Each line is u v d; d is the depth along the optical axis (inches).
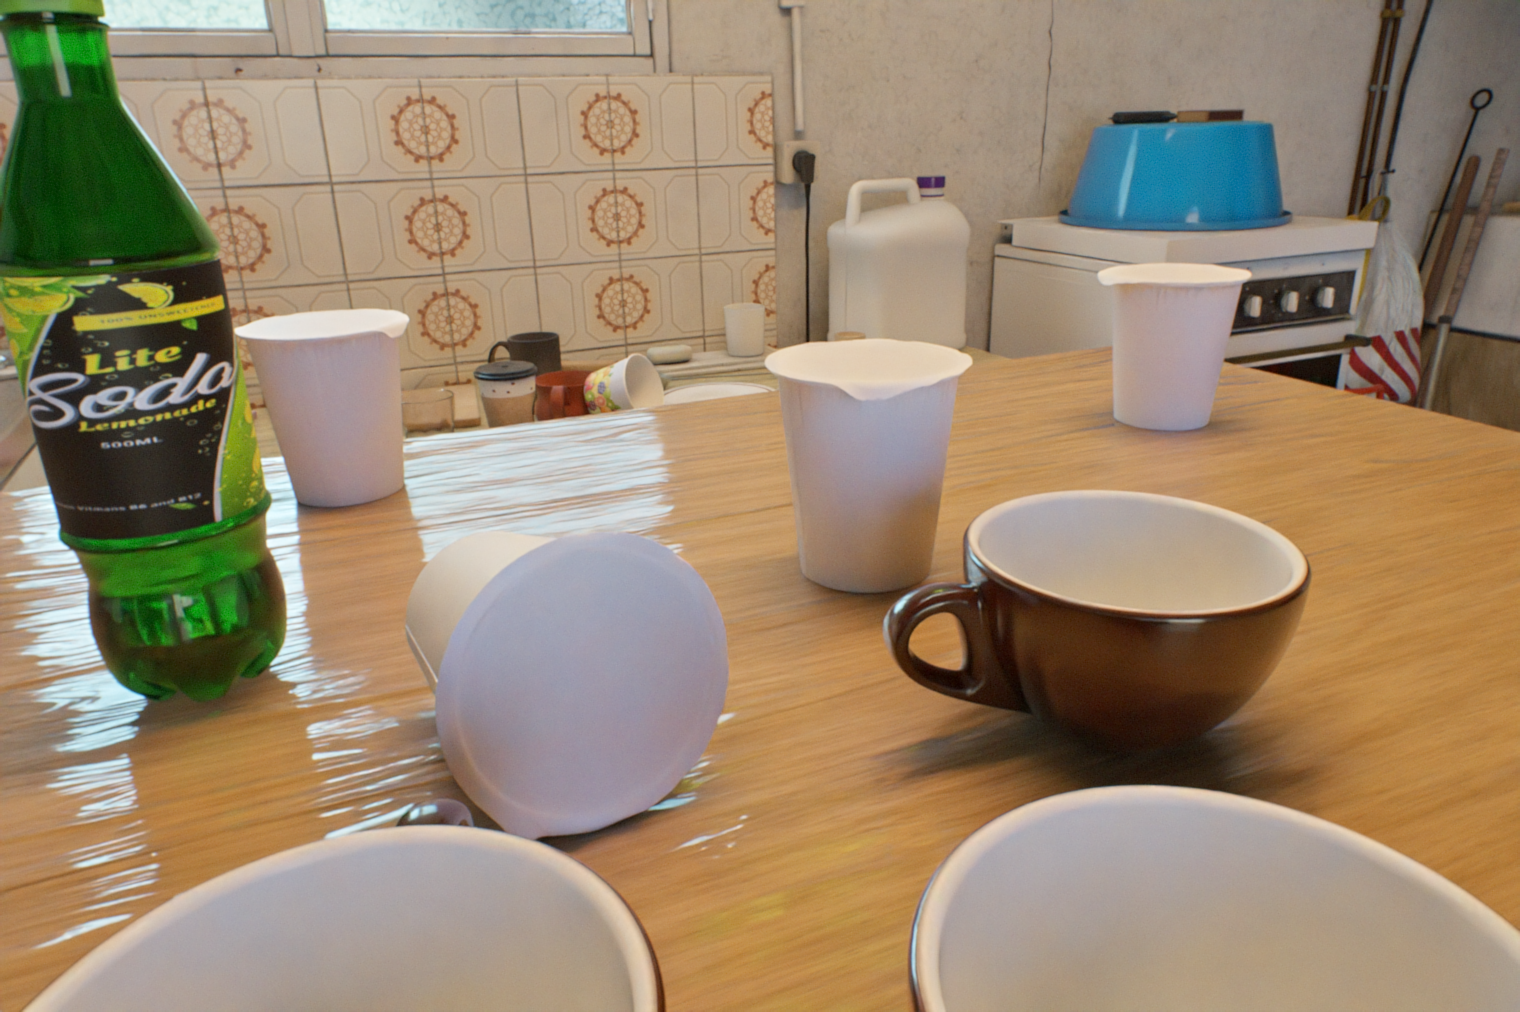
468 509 21.02
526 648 10.50
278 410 20.64
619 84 69.04
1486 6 99.35
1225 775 11.96
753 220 75.71
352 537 19.73
